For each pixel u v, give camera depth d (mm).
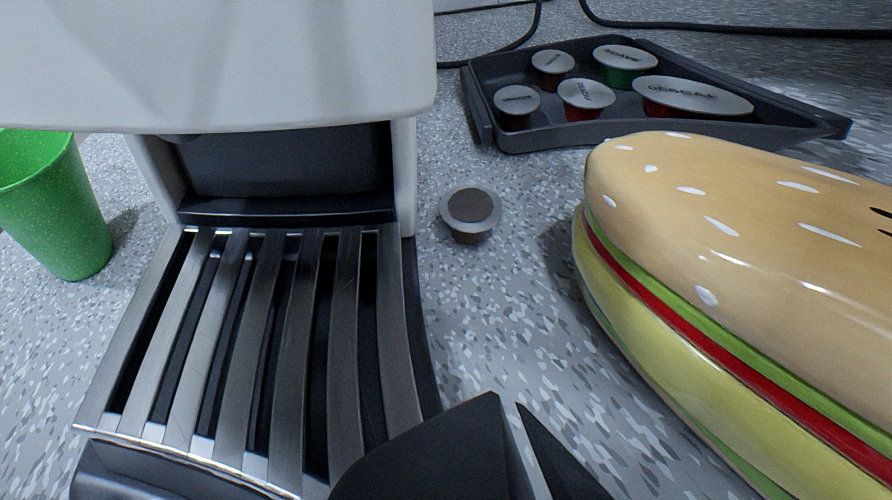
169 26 91
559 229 194
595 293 146
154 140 225
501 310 168
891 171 213
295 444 117
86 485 142
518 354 155
